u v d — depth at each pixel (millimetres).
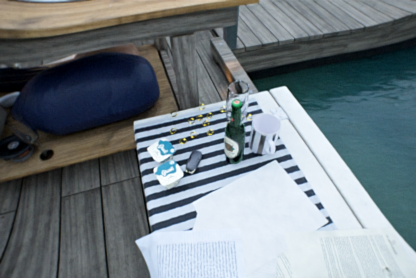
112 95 992
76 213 1111
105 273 961
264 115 727
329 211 645
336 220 630
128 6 639
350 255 576
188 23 736
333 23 2181
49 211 1115
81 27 594
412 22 2340
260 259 572
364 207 650
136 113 1091
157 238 600
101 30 671
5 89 1279
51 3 647
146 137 795
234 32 1802
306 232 610
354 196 670
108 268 973
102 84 964
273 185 690
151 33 724
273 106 883
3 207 1130
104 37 688
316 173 715
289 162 737
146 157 747
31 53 658
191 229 616
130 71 1000
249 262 568
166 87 1299
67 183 1204
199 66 1777
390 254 578
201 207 650
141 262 988
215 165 730
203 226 620
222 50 1678
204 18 740
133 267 976
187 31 755
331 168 725
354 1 2458
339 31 2099
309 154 755
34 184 1199
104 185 1199
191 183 694
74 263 982
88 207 1130
